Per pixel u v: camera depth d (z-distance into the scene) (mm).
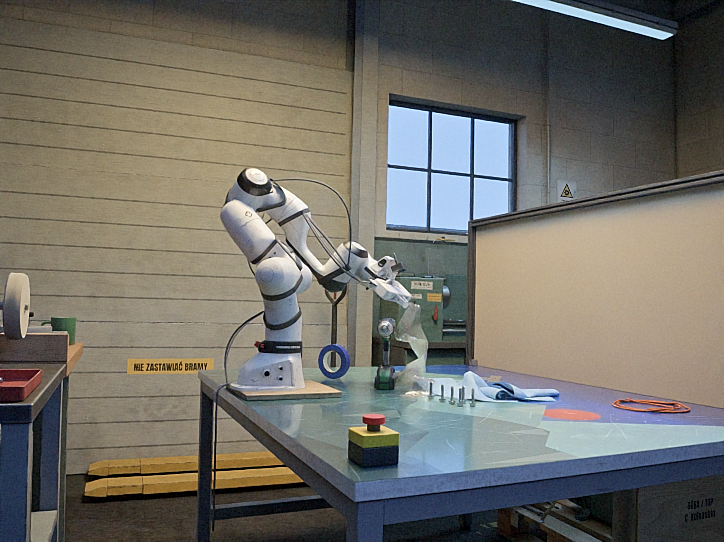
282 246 1870
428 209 4673
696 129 5285
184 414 3690
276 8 4161
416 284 3922
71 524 2694
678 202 1875
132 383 3588
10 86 3497
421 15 4572
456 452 1151
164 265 3732
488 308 2778
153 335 3643
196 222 3812
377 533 964
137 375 3600
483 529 2798
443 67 4623
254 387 1766
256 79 4038
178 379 3685
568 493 1119
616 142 5223
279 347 1807
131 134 3738
